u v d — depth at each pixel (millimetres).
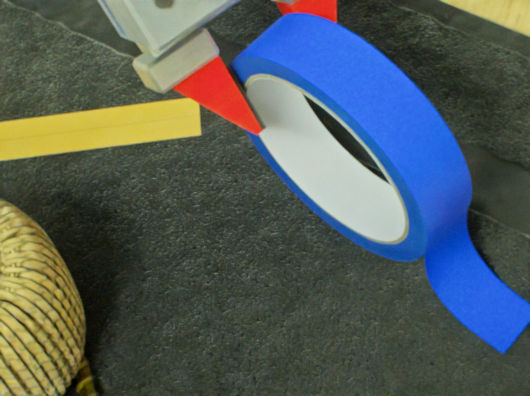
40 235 441
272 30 449
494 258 490
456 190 437
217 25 558
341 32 429
